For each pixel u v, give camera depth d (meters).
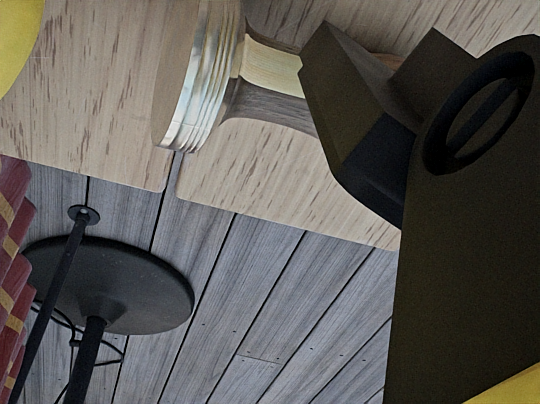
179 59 0.203
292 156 0.293
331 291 1.568
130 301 1.604
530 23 0.226
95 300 1.577
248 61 0.206
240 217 1.375
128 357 2.001
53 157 0.312
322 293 1.580
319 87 0.068
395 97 0.063
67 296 1.621
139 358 1.998
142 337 1.880
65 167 0.317
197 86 0.192
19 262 0.927
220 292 1.630
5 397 1.097
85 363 1.518
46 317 1.275
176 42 0.214
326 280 1.532
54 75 0.270
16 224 0.812
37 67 0.268
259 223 1.384
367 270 1.479
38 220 1.468
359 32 0.237
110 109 0.282
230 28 0.192
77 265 1.520
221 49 0.191
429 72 0.068
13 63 0.169
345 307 1.620
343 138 0.054
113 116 0.285
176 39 0.215
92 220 1.434
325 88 0.066
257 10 0.234
